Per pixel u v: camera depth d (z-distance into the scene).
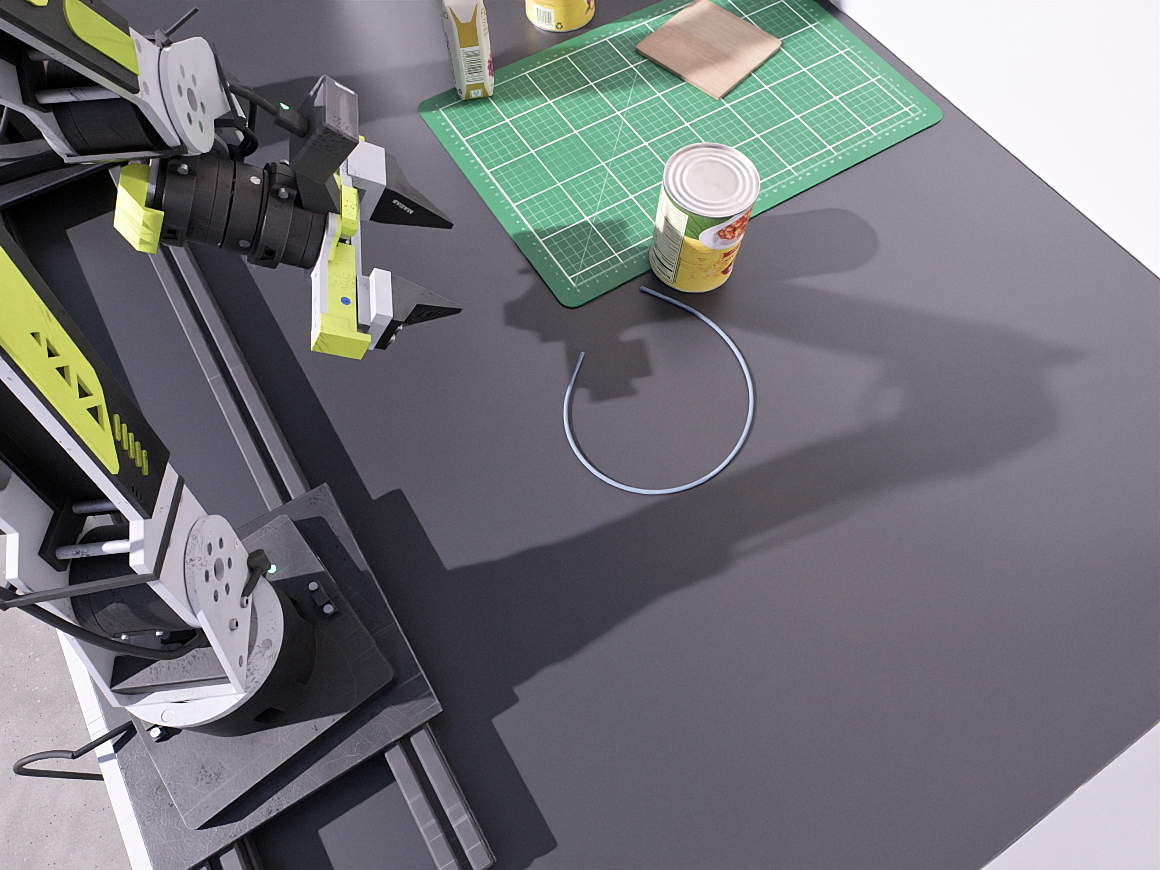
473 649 0.540
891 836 0.488
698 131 0.758
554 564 0.567
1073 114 0.676
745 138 0.754
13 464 0.328
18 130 0.678
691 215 0.586
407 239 0.702
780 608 0.552
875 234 0.703
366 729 0.483
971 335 0.655
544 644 0.541
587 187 0.726
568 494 0.591
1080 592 0.557
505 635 0.544
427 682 0.495
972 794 0.499
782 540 0.575
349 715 0.479
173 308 0.669
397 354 0.648
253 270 0.687
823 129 0.759
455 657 0.538
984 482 0.595
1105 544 0.573
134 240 0.462
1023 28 0.677
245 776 0.457
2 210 0.691
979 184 0.730
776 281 0.680
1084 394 0.629
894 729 0.516
